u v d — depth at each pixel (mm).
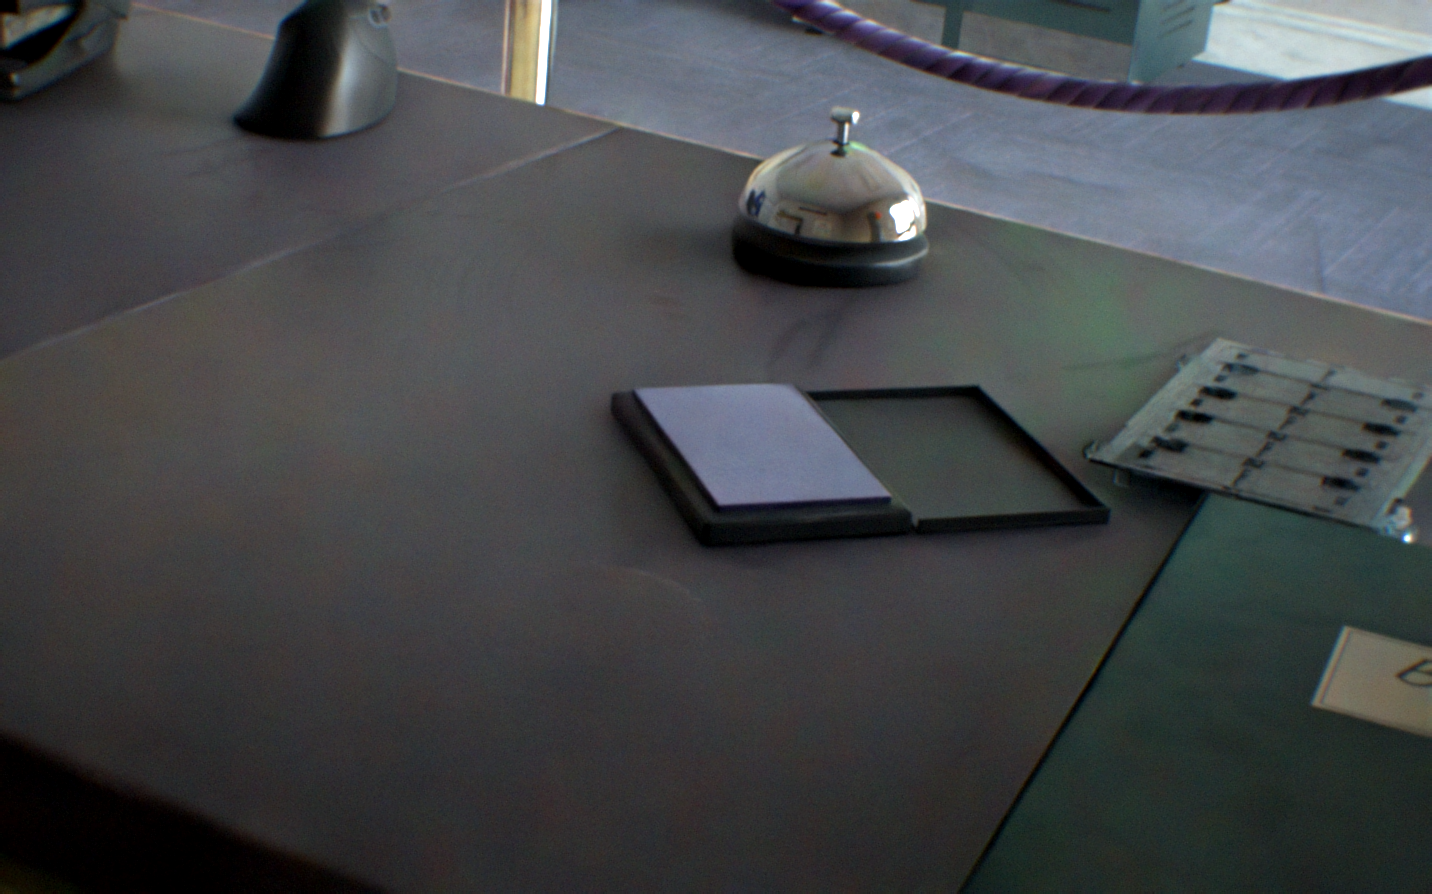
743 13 5369
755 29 5239
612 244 1022
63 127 1103
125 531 729
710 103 4640
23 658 653
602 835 599
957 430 860
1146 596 710
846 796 627
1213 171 4527
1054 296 1013
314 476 778
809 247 998
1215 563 736
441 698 654
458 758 626
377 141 1128
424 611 700
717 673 681
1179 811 599
